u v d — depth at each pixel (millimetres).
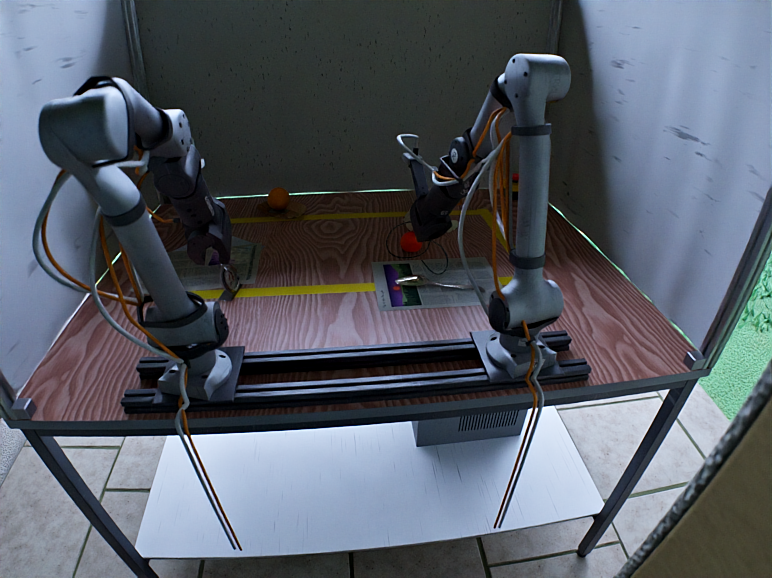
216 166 1415
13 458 1425
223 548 1042
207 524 1095
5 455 1383
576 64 1218
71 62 867
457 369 788
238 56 1238
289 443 1340
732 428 264
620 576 389
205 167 1407
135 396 675
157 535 1053
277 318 906
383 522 1128
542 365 735
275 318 906
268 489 1200
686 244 851
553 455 1311
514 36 1301
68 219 891
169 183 630
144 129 510
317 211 1374
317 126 1389
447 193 882
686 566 298
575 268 1103
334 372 777
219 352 736
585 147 1218
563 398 777
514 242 1218
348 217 1337
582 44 1173
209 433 713
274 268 1076
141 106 471
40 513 1265
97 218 489
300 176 1474
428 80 1350
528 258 665
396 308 943
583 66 1185
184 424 621
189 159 642
